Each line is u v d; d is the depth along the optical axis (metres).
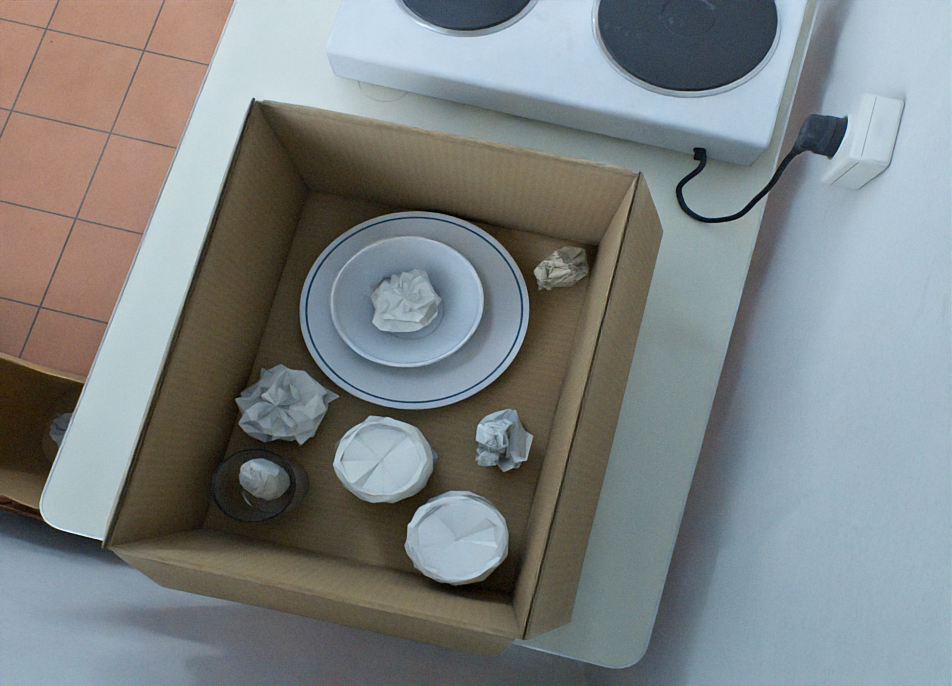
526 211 0.921
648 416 0.964
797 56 1.036
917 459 0.539
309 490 0.949
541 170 0.793
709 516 0.957
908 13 0.812
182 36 1.848
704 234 0.999
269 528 0.942
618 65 0.952
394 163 0.857
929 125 0.682
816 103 1.043
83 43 1.847
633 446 0.958
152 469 0.753
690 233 1.000
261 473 0.840
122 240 1.771
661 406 0.966
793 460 0.753
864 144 0.740
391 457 0.853
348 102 1.031
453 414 0.961
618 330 0.780
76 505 0.953
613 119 0.961
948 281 0.571
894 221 0.692
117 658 0.898
